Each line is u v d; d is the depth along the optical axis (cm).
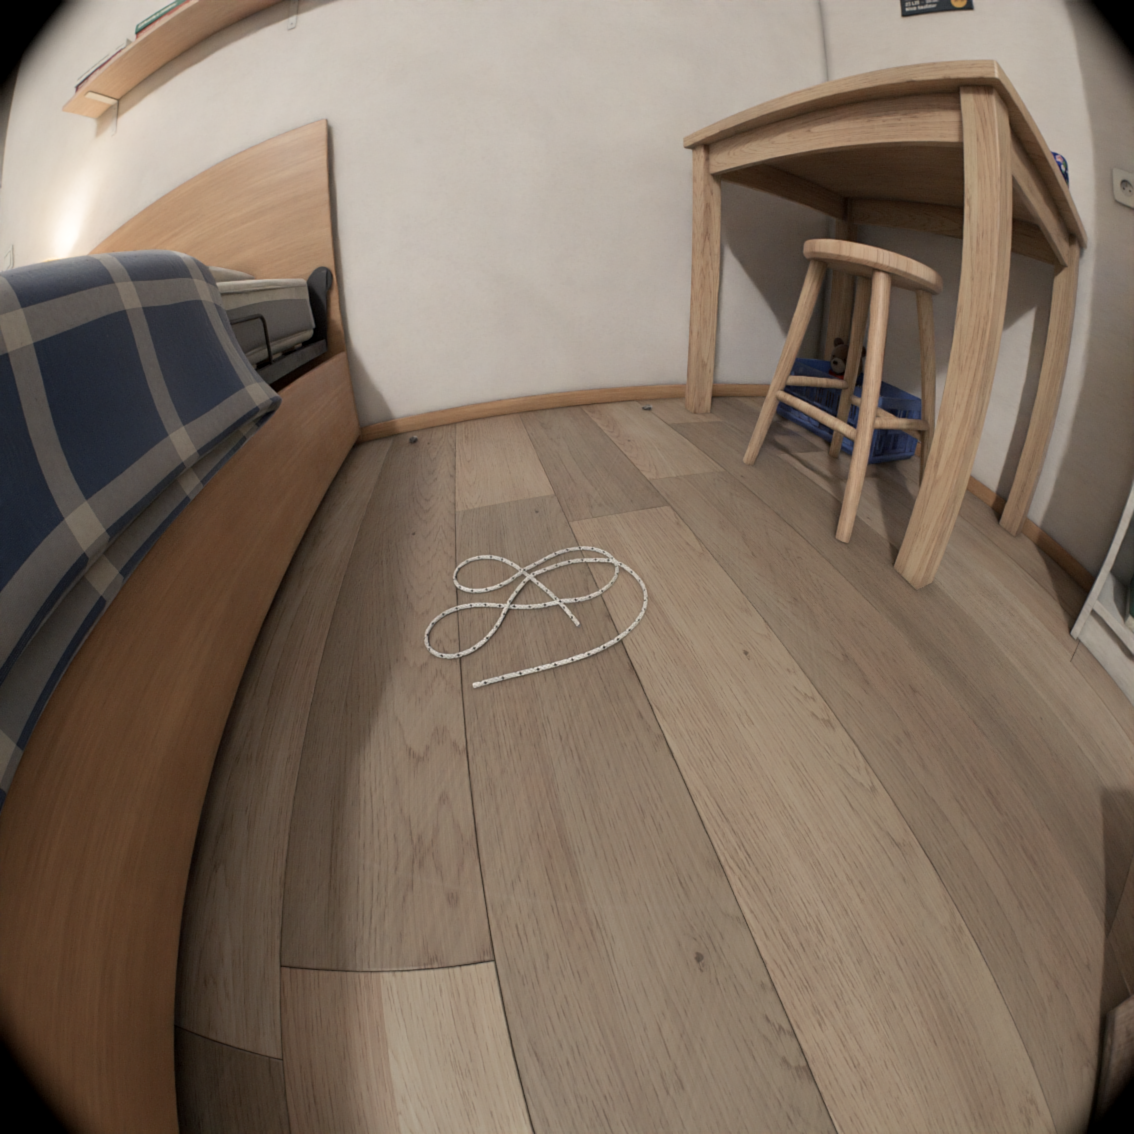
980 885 19.2
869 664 42.1
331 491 83.7
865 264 46.9
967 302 32.4
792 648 45.4
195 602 31.1
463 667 45.1
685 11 61.3
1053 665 34.9
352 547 65.0
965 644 42.1
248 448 45.0
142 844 15.6
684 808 32.0
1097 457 39.2
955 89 17.5
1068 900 12.0
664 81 75.6
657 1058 16.8
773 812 30.6
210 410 31.5
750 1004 18.8
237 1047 11.8
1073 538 49.8
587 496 75.6
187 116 38.5
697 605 52.1
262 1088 10.1
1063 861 15.4
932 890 21.1
